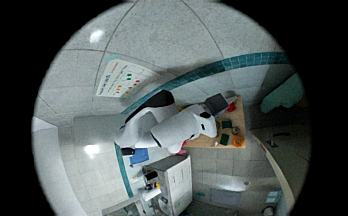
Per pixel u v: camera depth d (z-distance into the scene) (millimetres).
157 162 1672
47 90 99
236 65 241
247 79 333
